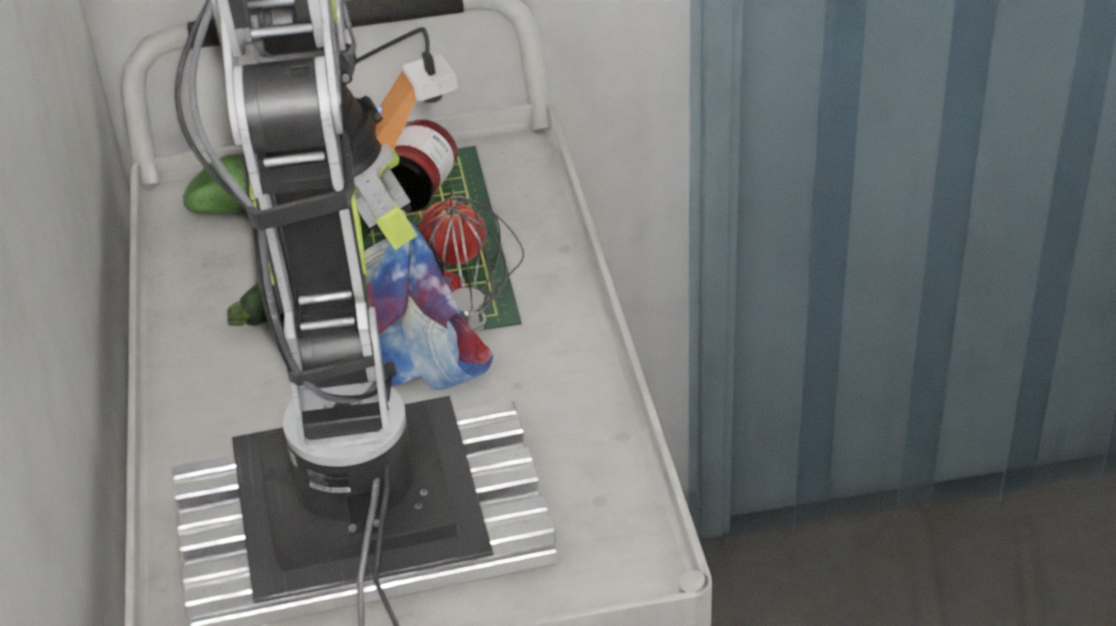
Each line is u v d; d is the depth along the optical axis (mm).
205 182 1738
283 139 1099
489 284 1659
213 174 1133
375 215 1392
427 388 1556
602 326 1607
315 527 1347
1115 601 2377
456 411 1530
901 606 2391
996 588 2406
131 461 1469
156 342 1626
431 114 1986
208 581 1346
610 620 1322
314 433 1311
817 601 2406
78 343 1472
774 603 2408
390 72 1941
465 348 1573
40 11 1540
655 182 2101
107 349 1628
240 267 1707
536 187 1781
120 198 1886
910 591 2411
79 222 1577
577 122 2026
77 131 1650
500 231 1582
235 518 1391
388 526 1344
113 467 1557
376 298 1538
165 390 1573
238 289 1680
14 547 1110
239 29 1131
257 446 1443
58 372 1358
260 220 1140
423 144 1734
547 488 1452
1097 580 2407
